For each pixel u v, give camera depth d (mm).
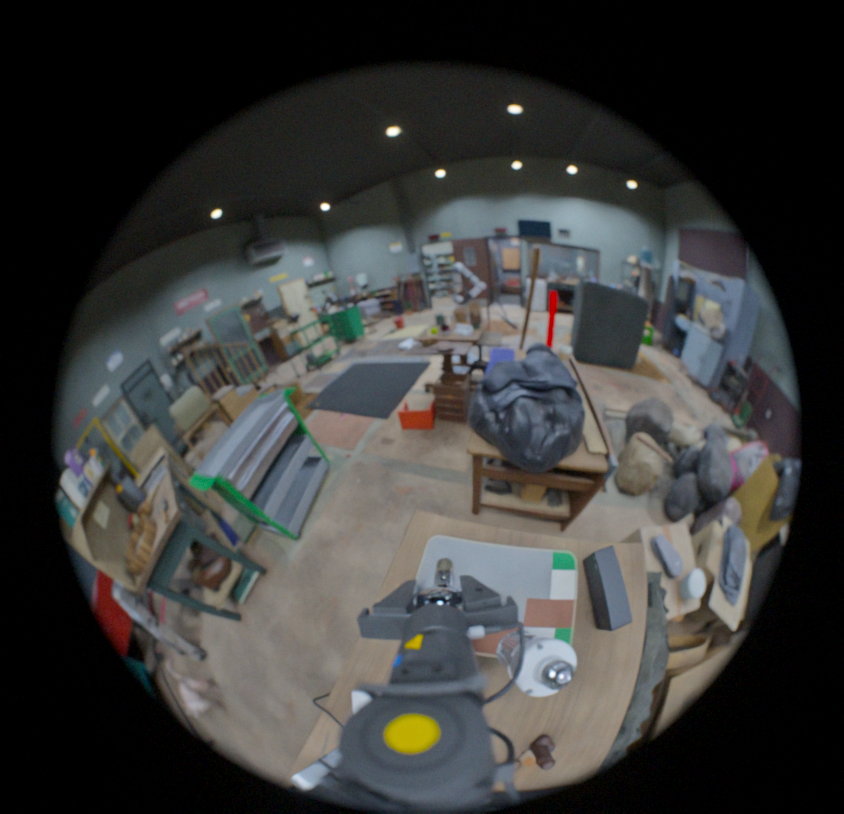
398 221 4109
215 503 1568
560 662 79
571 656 91
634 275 2242
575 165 1376
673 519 726
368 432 1951
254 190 1409
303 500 1295
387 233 4455
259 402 1244
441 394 1685
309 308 4975
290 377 3789
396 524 1245
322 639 744
